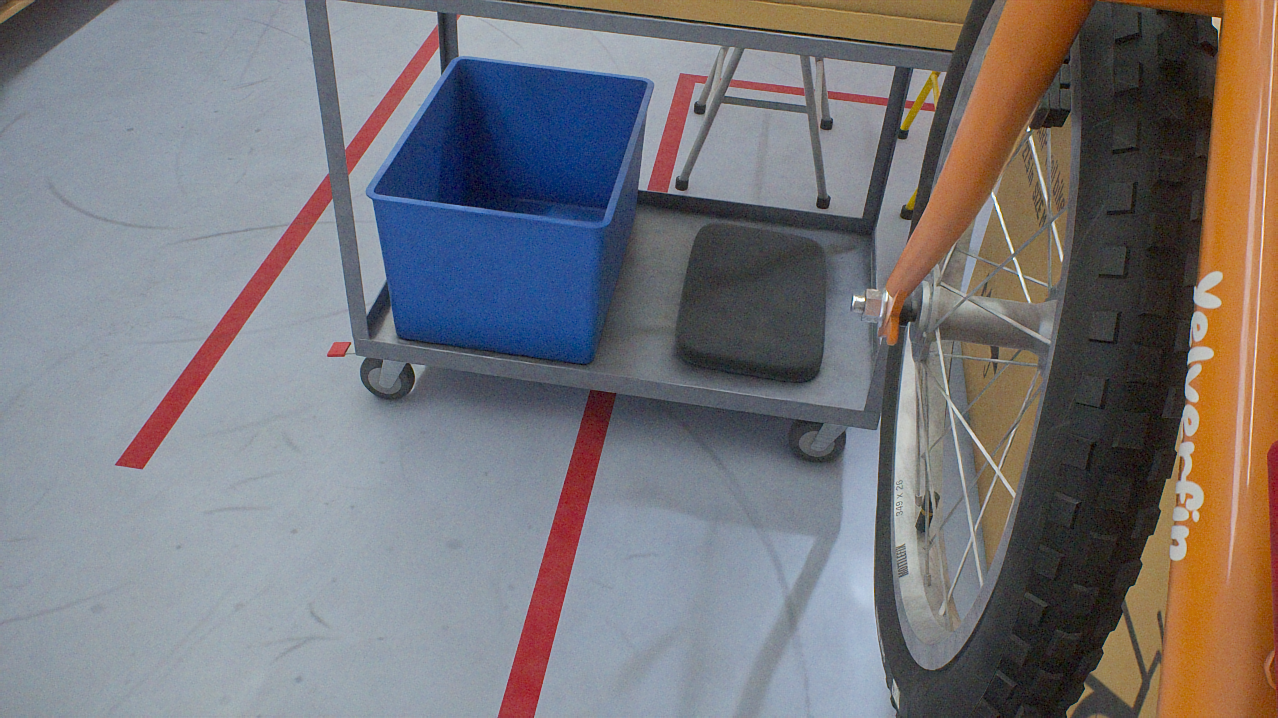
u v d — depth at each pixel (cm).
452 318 188.1
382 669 158.5
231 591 167.4
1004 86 38.1
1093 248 36.8
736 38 144.0
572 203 228.3
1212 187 27.7
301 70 300.9
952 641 49.6
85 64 296.3
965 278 242.8
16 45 302.6
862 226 227.5
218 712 151.8
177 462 187.1
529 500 185.1
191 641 160.2
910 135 292.4
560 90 213.5
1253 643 24.7
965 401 211.1
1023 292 181.2
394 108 287.3
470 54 314.6
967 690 44.4
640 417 202.3
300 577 170.2
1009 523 43.1
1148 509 36.9
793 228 228.3
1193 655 25.6
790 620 169.3
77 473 183.9
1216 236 27.2
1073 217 40.4
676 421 202.1
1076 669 40.3
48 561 169.7
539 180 226.2
